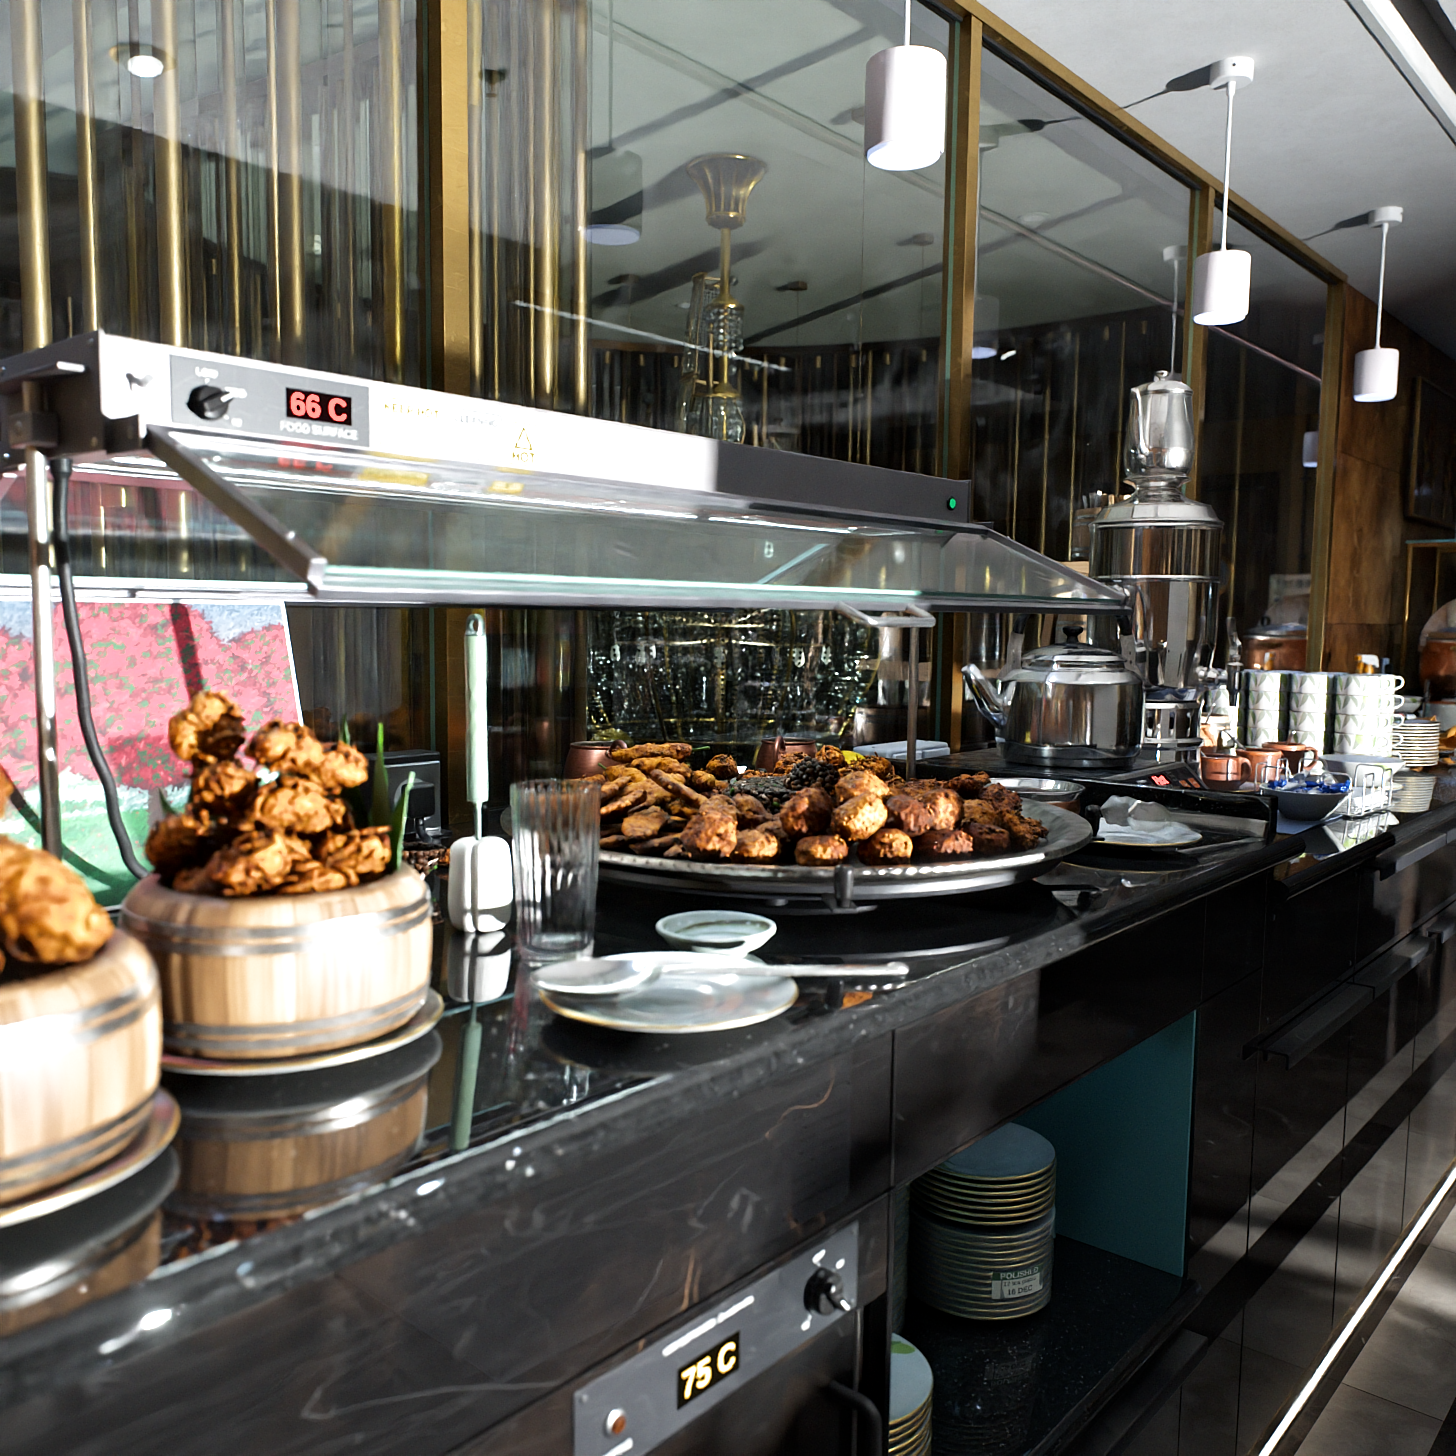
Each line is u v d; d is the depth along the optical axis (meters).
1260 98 2.862
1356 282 4.396
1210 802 1.674
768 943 1.053
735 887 1.100
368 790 1.464
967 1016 1.066
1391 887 2.138
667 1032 0.825
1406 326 5.018
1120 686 1.915
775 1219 0.881
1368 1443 1.878
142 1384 0.543
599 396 5.697
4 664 1.110
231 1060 0.735
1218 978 1.526
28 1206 0.539
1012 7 2.450
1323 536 4.376
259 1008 0.712
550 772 2.089
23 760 1.107
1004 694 1.990
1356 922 1.985
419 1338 0.654
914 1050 1.005
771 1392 0.931
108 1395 0.532
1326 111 2.930
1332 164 3.268
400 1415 0.649
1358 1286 2.169
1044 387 5.221
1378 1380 2.034
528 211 2.111
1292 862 1.754
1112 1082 1.557
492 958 0.997
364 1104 0.698
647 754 1.485
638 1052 0.787
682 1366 0.814
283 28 1.593
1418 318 4.903
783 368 5.701
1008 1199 1.384
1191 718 2.207
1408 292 4.520
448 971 0.960
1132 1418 1.348
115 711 1.171
